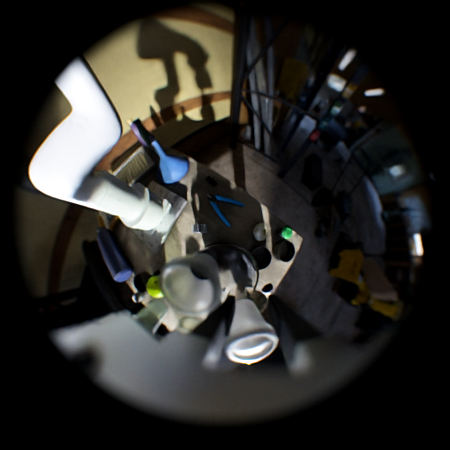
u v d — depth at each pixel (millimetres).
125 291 744
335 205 755
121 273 159
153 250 227
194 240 254
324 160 1562
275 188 1215
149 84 247
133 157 344
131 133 446
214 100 768
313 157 1157
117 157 471
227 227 265
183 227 263
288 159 1416
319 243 943
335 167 1543
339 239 995
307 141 608
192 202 285
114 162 470
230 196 291
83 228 389
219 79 529
